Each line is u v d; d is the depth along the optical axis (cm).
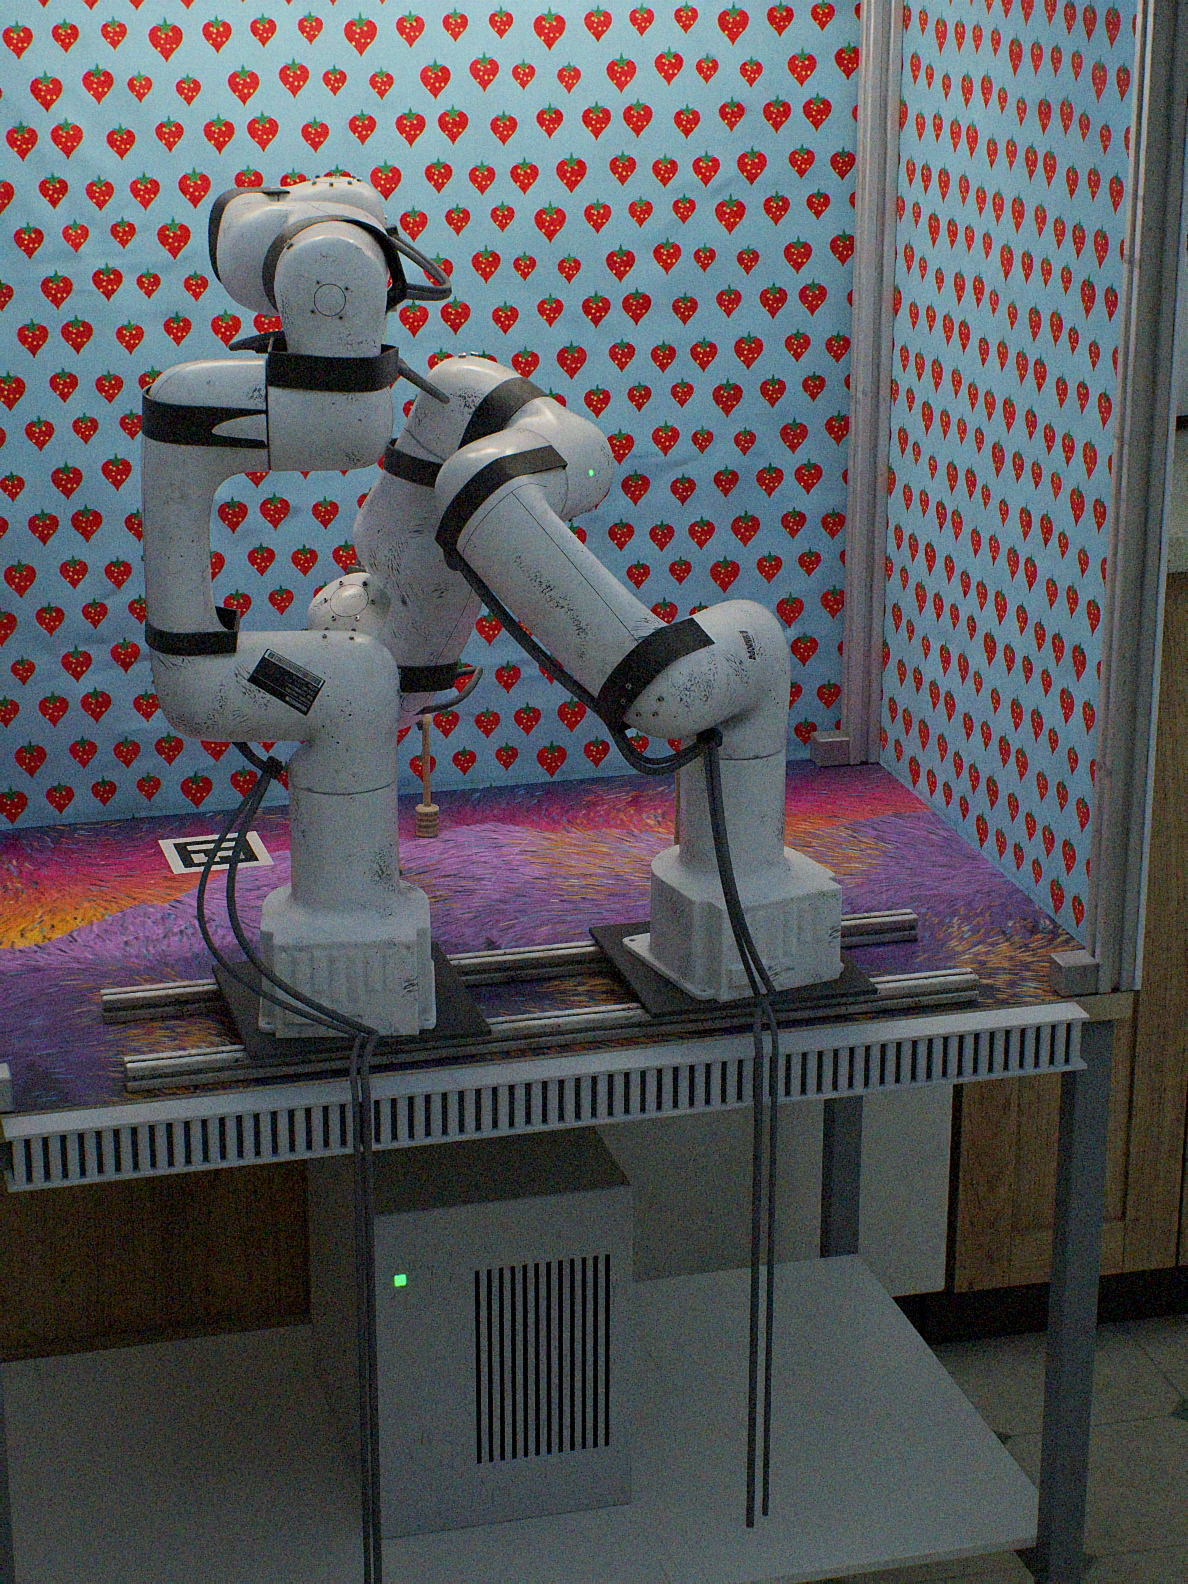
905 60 281.8
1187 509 321.3
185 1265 316.1
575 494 242.9
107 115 269.1
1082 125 247.1
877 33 281.1
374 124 275.1
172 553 227.9
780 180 286.1
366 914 237.8
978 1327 348.6
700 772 243.2
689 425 291.2
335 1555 268.0
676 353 288.7
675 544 294.5
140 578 282.4
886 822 288.2
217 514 282.4
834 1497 276.5
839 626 301.4
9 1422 288.2
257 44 270.4
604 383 287.8
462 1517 271.5
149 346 276.1
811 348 291.9
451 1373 266.8
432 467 248.5
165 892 271.7
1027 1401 336.7
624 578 294.2
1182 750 323.5
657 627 232.5
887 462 294.2
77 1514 273.9
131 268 273.6
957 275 274.4
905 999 248.1
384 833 237.0
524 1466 271.5
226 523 282.8
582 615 233.1
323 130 274.2
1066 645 258.7
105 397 276.5
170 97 269.9
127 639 283.8
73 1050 240.8
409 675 254.4
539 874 275.8
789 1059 242.6
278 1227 317.2
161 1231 314.3
